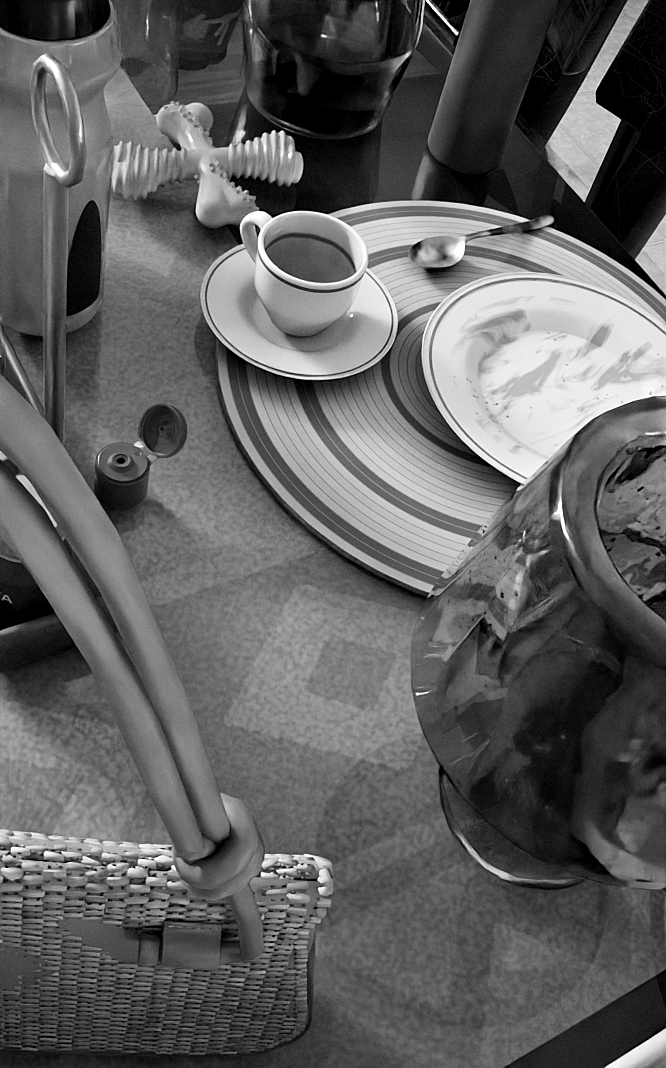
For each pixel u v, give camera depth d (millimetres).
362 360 685
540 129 1021
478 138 815
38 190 577
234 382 674
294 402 674
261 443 652
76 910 368
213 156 761
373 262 759
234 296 697
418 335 728
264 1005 428
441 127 824
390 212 793
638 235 963
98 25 528
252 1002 426
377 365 706
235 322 684
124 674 216
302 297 653
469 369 702
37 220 593
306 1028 447
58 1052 448
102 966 397
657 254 2082
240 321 686
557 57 942
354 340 696
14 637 523
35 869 360
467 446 682
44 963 393
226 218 740
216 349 687
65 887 362
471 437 662
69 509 181
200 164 757
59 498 179
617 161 1229
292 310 663
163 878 370
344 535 627
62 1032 435
